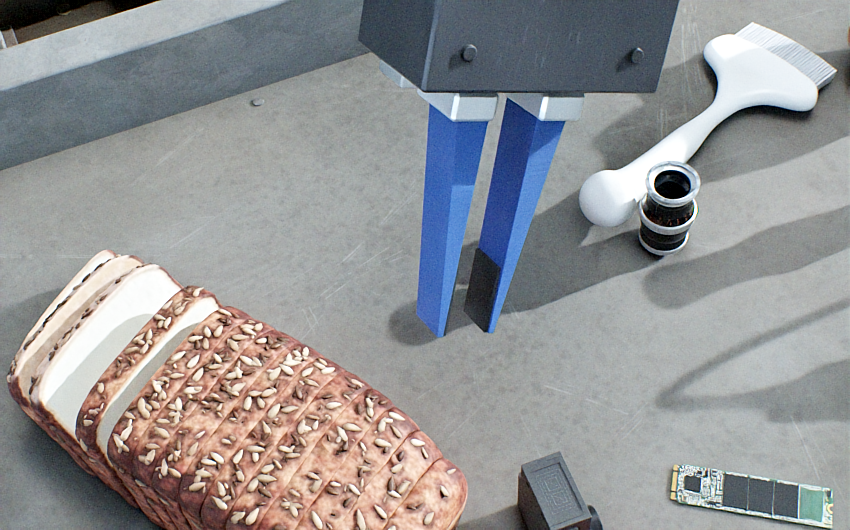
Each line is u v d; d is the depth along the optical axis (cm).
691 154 78.0
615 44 49.9
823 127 79.7
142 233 80.3
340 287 76.5
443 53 47.1
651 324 72.9
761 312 72.6
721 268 74.6
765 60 80.9
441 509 60.4
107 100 82.7
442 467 61.6
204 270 78.2
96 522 69.4
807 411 68.9
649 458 68.3
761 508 65.8
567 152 80.6
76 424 64.6
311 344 74.5
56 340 68.5
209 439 62.0
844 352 70.7
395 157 81.8
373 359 73.5
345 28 84.7
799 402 69.2
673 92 82.5
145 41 80.2
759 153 79.0
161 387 63.9
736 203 77.1
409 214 79.1
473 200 79.2
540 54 48.7
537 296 74.8
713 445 68.3
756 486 66.6
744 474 67.1
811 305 72.6
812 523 65.1
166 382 63.9
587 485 67.8
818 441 67.8
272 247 78.7
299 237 78.9
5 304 78.3
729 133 80.1
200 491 60.9
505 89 48.8
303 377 63.5
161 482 61.8
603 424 69.7
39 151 84.3
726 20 85.6
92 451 64.9
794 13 85.3
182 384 63.9
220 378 63.8
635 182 75.2
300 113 84.7
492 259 56.0
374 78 85.8
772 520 65.6
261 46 83.5
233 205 80.9
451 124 51.4
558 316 73.8
